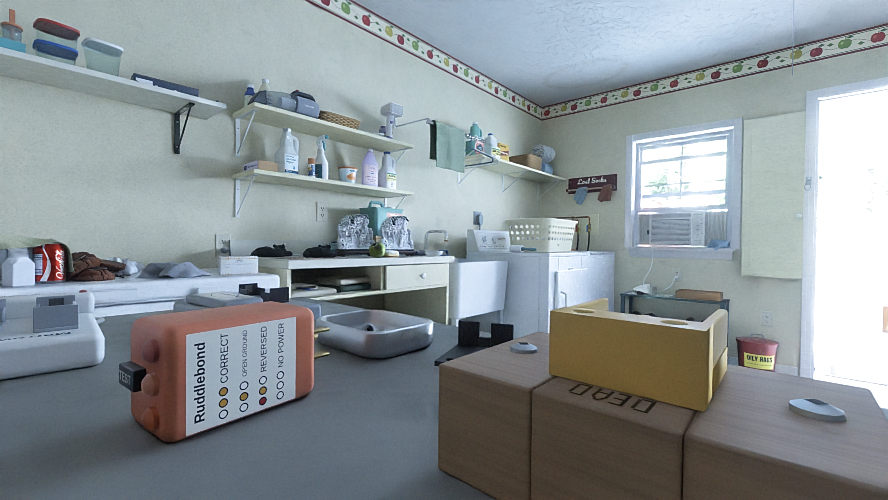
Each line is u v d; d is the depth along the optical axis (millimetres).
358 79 2493
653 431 84
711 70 3282
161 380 137
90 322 249
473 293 2461
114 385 196
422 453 135
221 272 1404
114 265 1298
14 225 1401
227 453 134
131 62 1640
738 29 2736
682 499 81
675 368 94
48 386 193
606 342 104
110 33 1588
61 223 1491
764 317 3055
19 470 123
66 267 1135
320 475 122
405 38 2786
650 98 3589
